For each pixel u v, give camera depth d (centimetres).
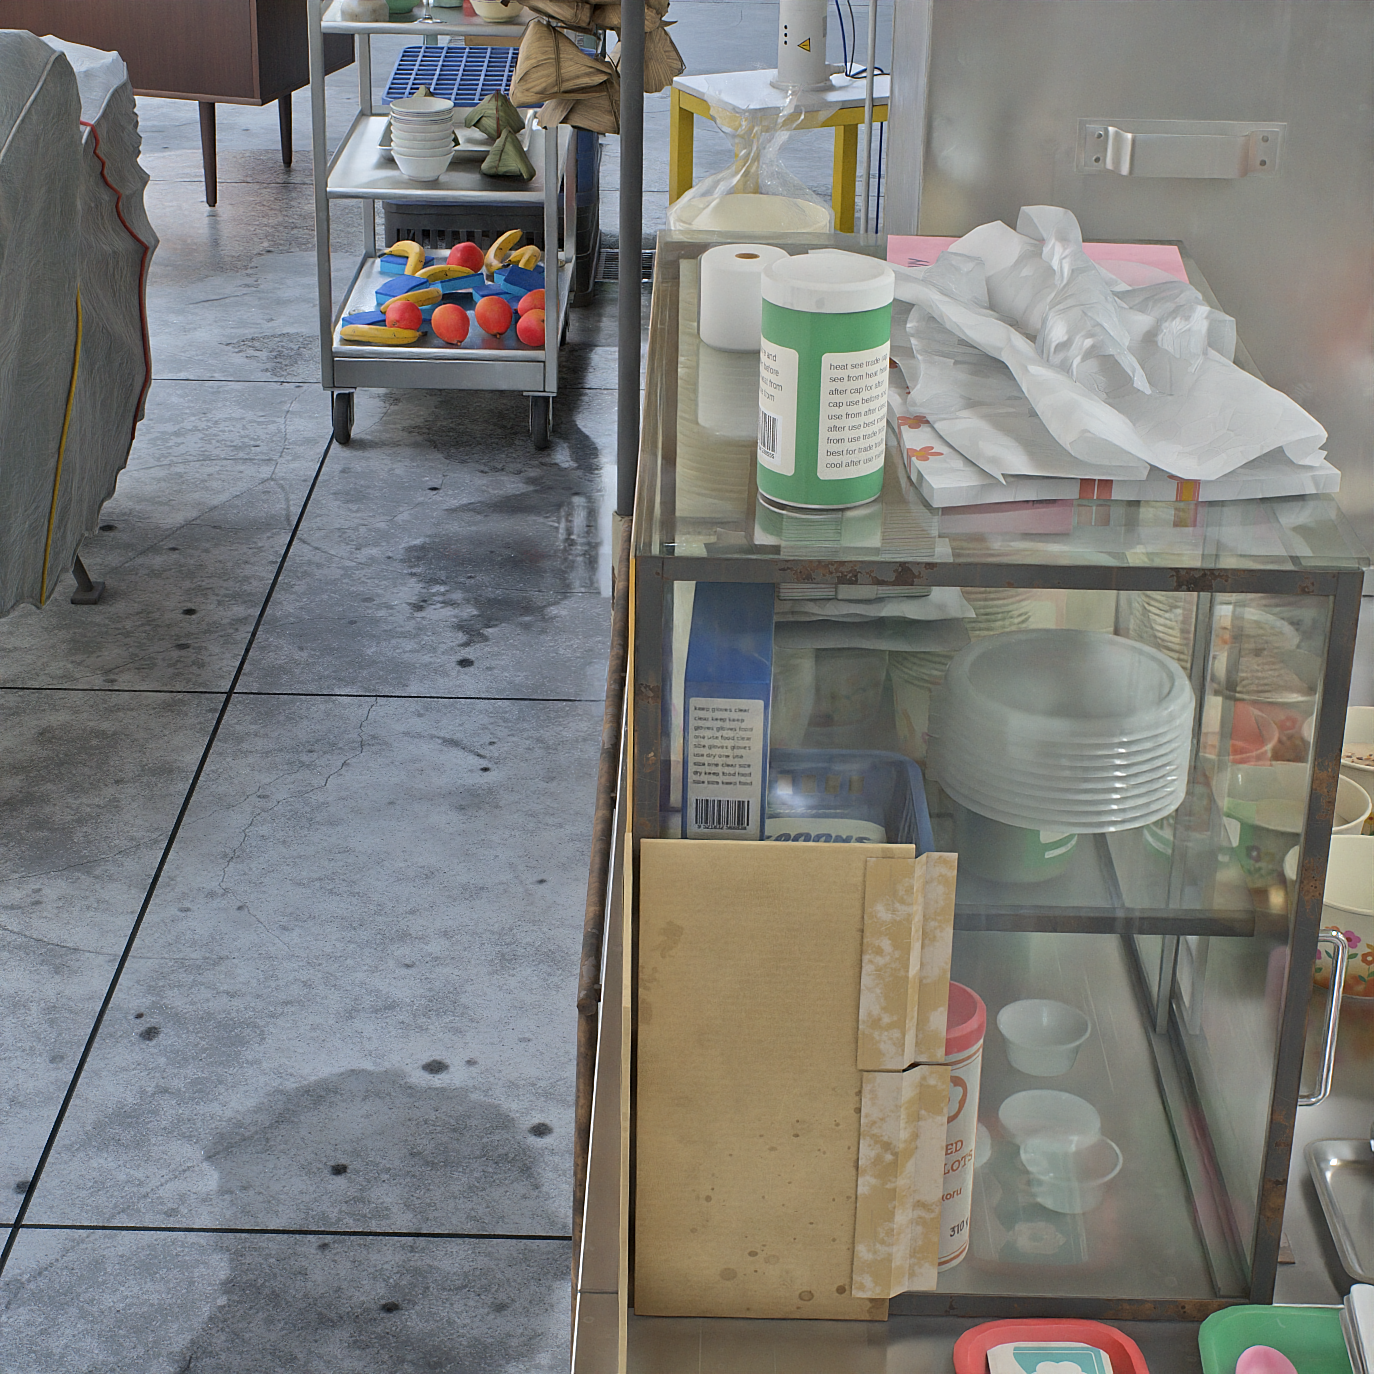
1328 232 257.8
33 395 390.2
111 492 456.1
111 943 362.0
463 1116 325.9
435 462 537.4
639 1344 161.5
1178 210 257.1
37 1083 330.7
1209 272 259.4
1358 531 269.7
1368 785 218.3
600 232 687.8
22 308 382.5
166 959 358.5
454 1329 288.8
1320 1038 194.6
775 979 154.6
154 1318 289.5
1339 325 261.4
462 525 506.0
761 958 154.1
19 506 393.8
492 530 504.0
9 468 388.4
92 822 393.8
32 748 415.8
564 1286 295.9
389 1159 317.4
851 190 584.6
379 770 411.1
